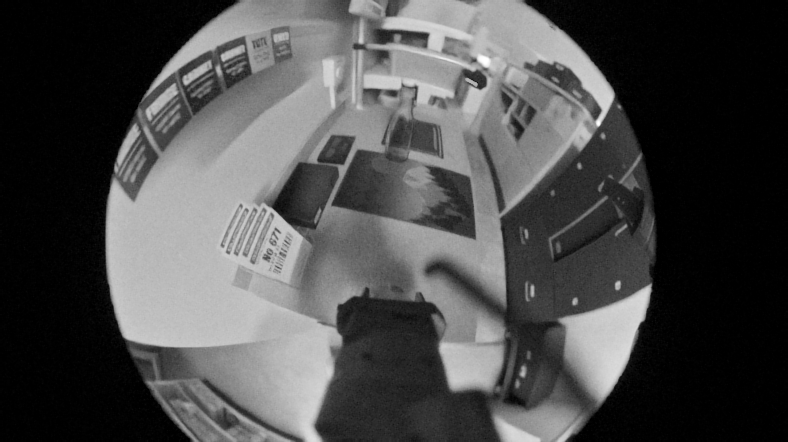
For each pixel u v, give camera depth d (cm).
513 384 68.6
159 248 7.0
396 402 5.3
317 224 31.6
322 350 94.9
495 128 152.2
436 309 16.9
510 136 126.4
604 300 23.2
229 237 17.1
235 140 16.2
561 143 58.0
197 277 13.9
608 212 27.0
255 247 17.4
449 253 31.6
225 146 14.8
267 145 24.1
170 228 8.8
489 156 179.6
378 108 53.1
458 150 45.7
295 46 15.0
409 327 14.0
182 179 9.3
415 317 15.5
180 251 10.7
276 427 57.3
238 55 5.5
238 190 20.6
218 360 73.0
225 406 44.8
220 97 9.4
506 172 136.0
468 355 97.9
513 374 75.1
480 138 204.6
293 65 18.5
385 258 30.3
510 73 93.3
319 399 78.3
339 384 7.0
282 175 30.4
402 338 10.1
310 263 28.8
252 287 25.7
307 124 34.5
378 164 39.3
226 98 10.5
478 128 202.6
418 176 38.7
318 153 40.1
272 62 11.1
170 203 8.2
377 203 34.6
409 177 38.3
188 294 11.8
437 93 47.3
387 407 5.0
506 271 126.9
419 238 32.3
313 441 57.3
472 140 205.9
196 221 13.2
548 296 68.2
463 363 95.3
